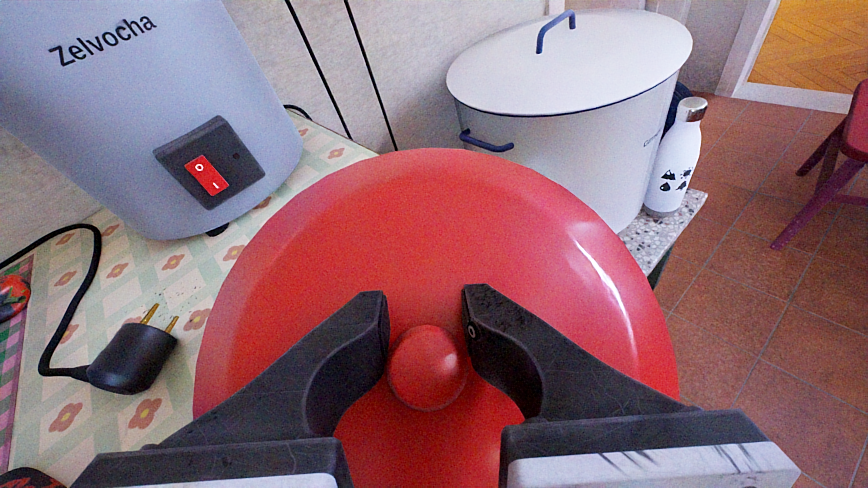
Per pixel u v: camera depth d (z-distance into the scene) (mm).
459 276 136
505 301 111
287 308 138
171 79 255
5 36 203
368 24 593
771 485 52
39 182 415
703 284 1003
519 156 523
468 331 108
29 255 417
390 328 129
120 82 237
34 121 238
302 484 52
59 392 259
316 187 166
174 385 238
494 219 146
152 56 242
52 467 219
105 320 302
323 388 90
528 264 139
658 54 461
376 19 598
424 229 144
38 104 230
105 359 219
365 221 148
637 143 502
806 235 1025
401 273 137
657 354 137
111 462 57
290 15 511
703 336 912
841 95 1356
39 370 254
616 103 434
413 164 163
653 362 135
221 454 57
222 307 150
